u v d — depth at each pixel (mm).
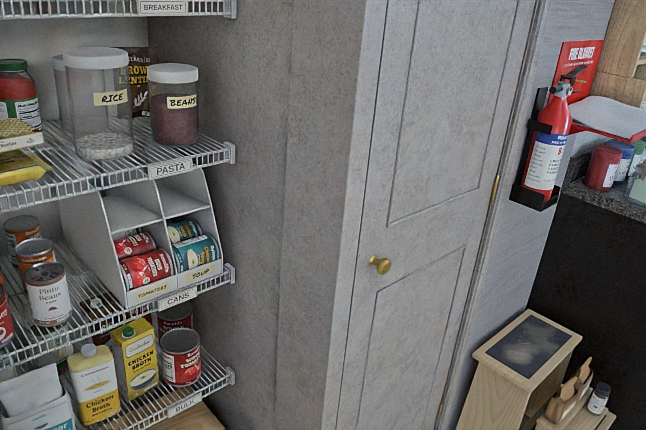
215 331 1462
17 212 1257
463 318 1496
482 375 1599
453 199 1178
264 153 1076
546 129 1262
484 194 1291
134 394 1313
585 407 1637
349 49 814
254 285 1240
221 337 1444
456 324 1481
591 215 1624
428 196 1104
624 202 1540
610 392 1719
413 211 1084
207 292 1436
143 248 1182
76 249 1281
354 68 816
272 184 1083
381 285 1105
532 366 1538
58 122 1247
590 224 1633
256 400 1387
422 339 1356
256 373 1347
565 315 1773
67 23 1178
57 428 1151
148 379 1331
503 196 1332
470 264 1391
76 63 925
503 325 1779
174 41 1229
